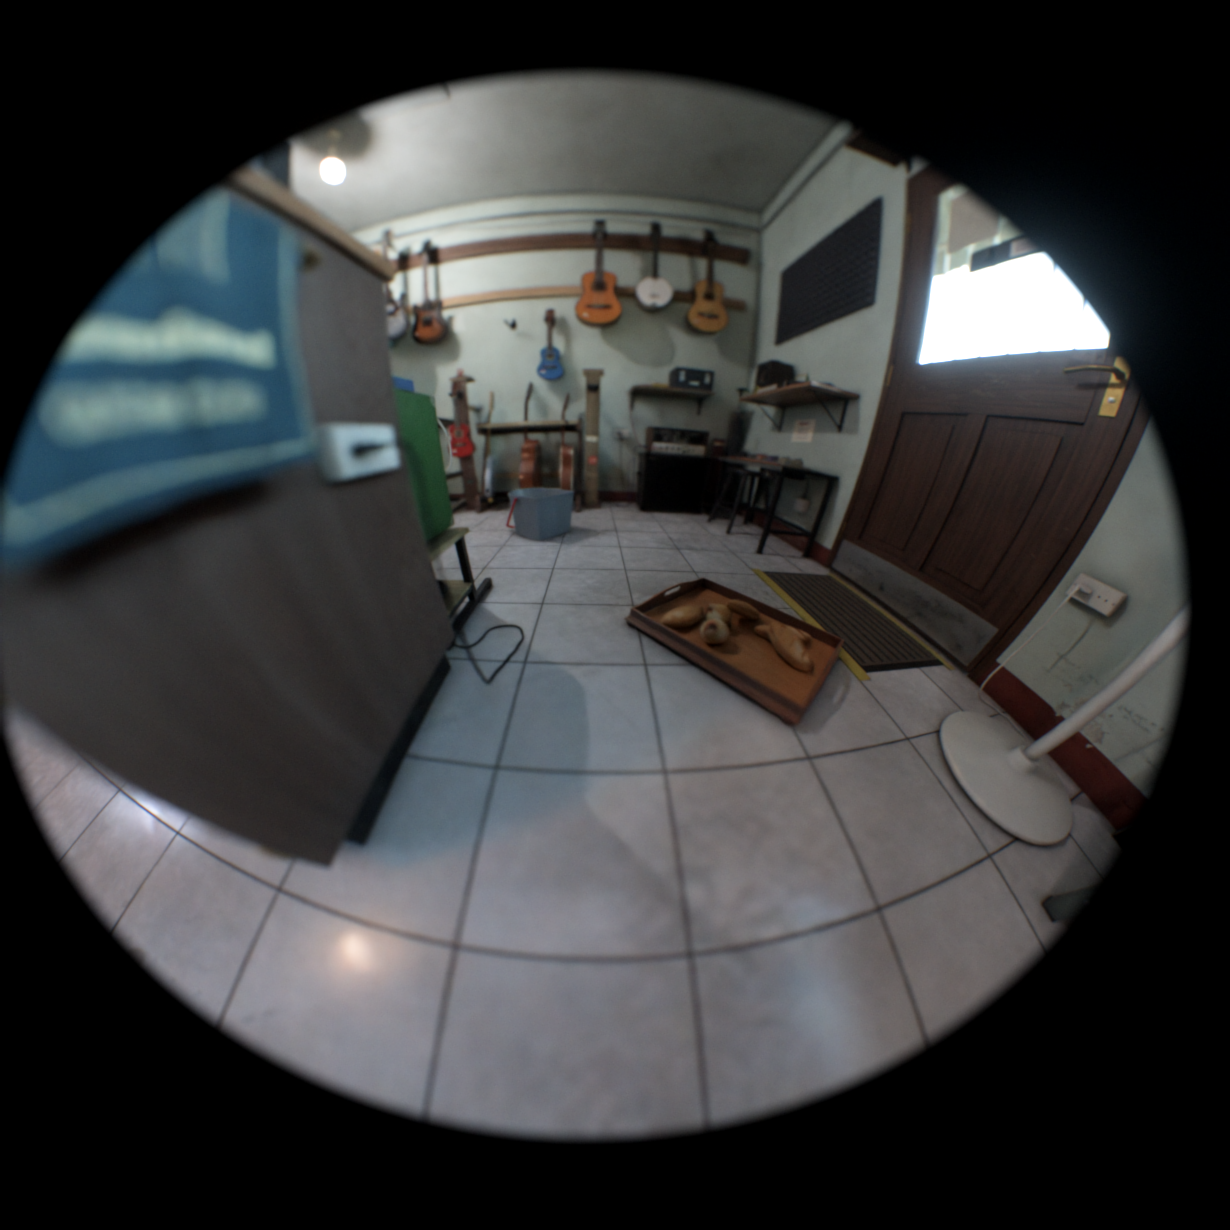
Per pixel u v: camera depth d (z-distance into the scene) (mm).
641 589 1083
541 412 2110
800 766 458
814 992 148
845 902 240
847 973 157
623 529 1774
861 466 1037
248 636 200
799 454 1472
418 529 508
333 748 294
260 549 210
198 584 152
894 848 287
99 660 77
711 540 1641
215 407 103
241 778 169
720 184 808
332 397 257
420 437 566
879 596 1008
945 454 643
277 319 121
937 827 292
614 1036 138
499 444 2267
